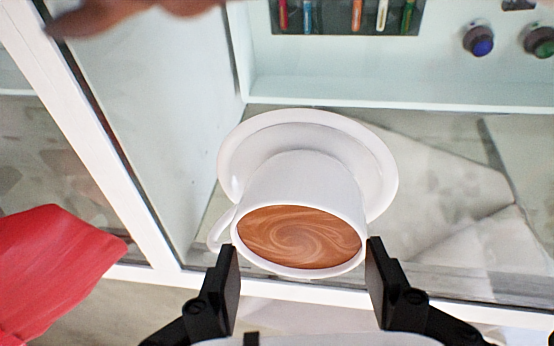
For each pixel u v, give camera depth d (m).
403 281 0.159
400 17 0.576
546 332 2.474
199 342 0.128
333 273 0.257
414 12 0.567
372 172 0.268
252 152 0.275
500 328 2.541
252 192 0.223
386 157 0.241
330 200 0.207
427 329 0.135
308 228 0.230
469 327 0.130
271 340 0.118
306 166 0.224
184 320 0.139
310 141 0.258
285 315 1.182
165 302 3.183
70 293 0.388
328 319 1.188
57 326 4.353
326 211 0.203
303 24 0.599
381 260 0.162
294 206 0.215
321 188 0.212
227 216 0.283
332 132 0.247
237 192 0.299
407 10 0.554
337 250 0.244
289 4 0.577
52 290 0.372
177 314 3.369
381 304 0.155
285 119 0.230
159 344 0.135
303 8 0.579
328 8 0.583
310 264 0.264
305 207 0.214
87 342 4.725
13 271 0.336
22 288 0.347
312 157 0.231
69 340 4.791
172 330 0.141
